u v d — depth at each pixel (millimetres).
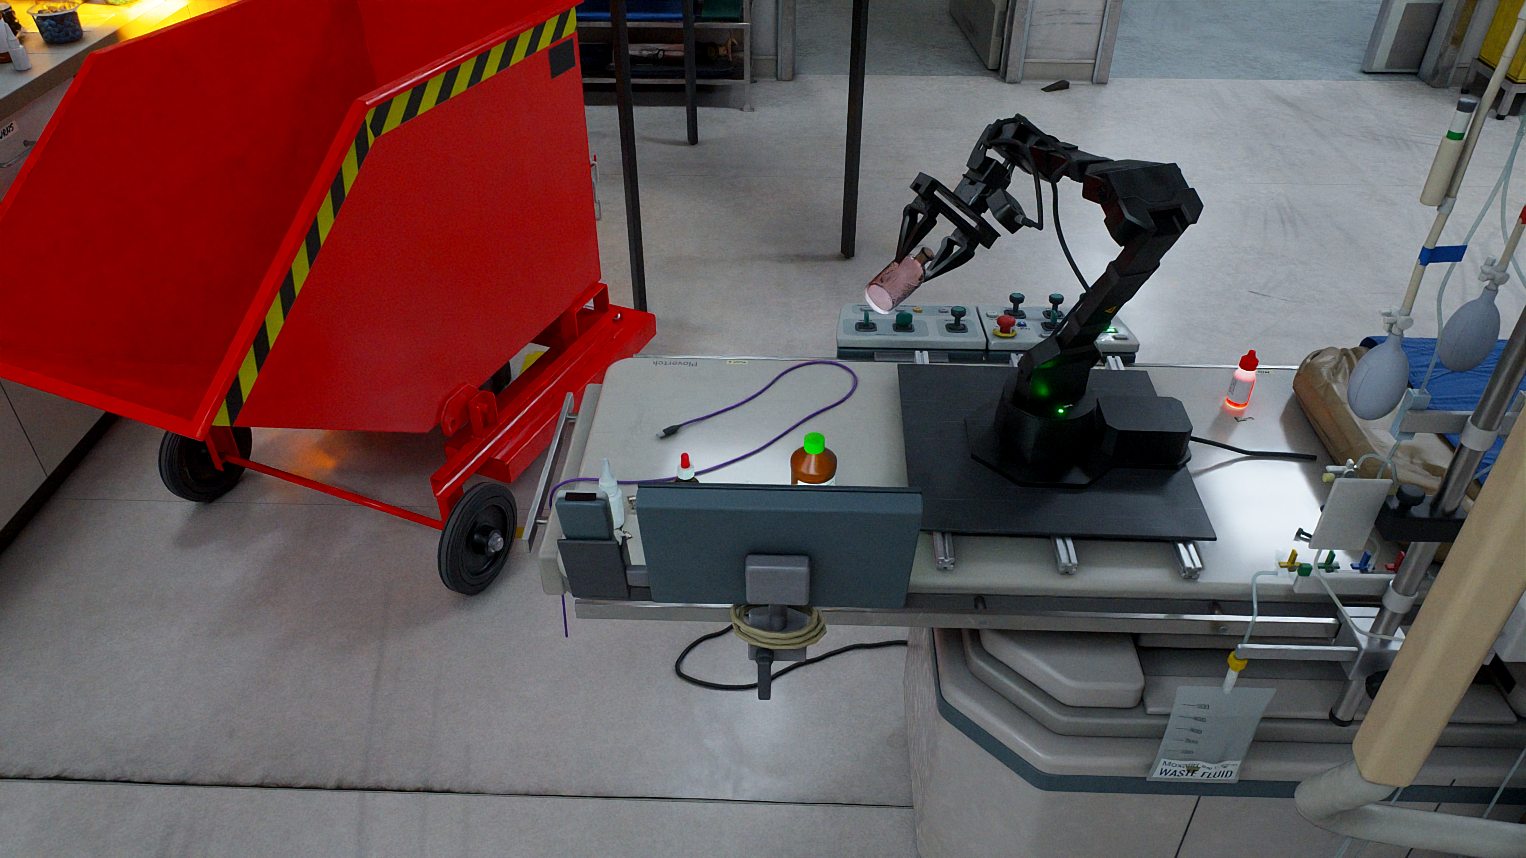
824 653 2300
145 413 1741
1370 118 4756
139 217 2229
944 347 1775
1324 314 3419
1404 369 1012
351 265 1958
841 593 1233
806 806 2005
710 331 3337
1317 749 1461
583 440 1605
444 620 2375
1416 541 1163
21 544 2570
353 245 1951
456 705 2190
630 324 2900
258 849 1935
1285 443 1566
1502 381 1055
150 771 2064
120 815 1990
